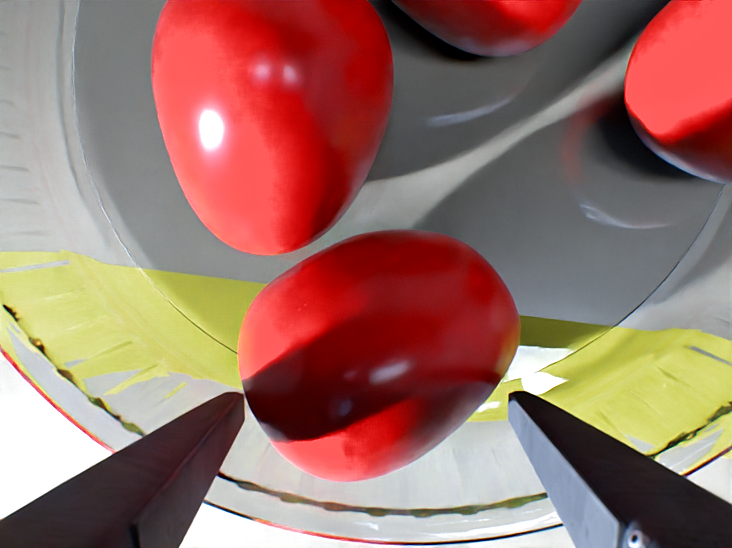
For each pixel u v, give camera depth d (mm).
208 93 111
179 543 95
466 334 117
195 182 128
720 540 72
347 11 116
